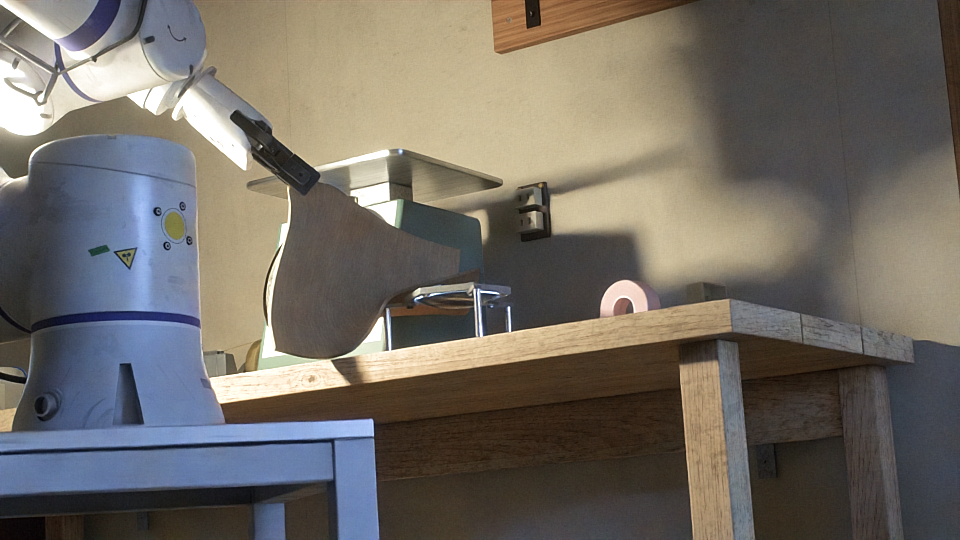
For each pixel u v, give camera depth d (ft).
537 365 5.624
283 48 8.575
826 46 6.772
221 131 5.871
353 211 6.225
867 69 6.656
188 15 5.430
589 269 7.332
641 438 6.841
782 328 5.355
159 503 5.605
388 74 8.137
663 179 7.158
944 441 6.311
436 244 6.624
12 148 9.791
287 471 4.322
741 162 6.945
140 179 4.866
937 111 6.465
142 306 4.799
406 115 8.043
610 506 7.143
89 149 4.847
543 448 7.118
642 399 6.857
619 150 7.306
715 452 5.138
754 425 6.547
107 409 4.656
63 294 4.795
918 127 6.504
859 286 6.579
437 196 7.307
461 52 7.884
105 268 4.786
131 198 4.843
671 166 7.142
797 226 6.764
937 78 6.479
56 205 4.850
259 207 8.557
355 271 6.313
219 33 8.865
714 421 5.151
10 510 5.460
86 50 5.292
